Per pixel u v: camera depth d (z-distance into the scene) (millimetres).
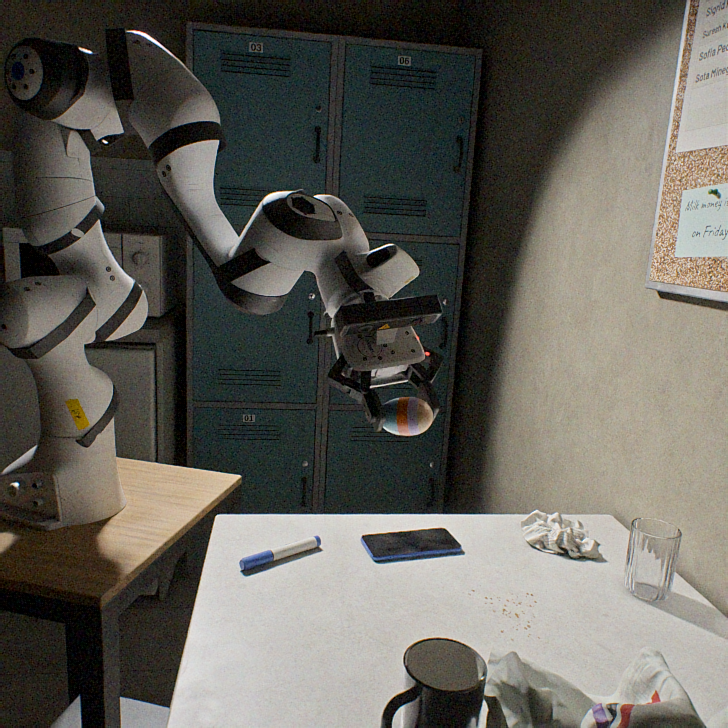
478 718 593
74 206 953
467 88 2002
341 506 2252
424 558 987
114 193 2364
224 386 2113
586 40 1359
